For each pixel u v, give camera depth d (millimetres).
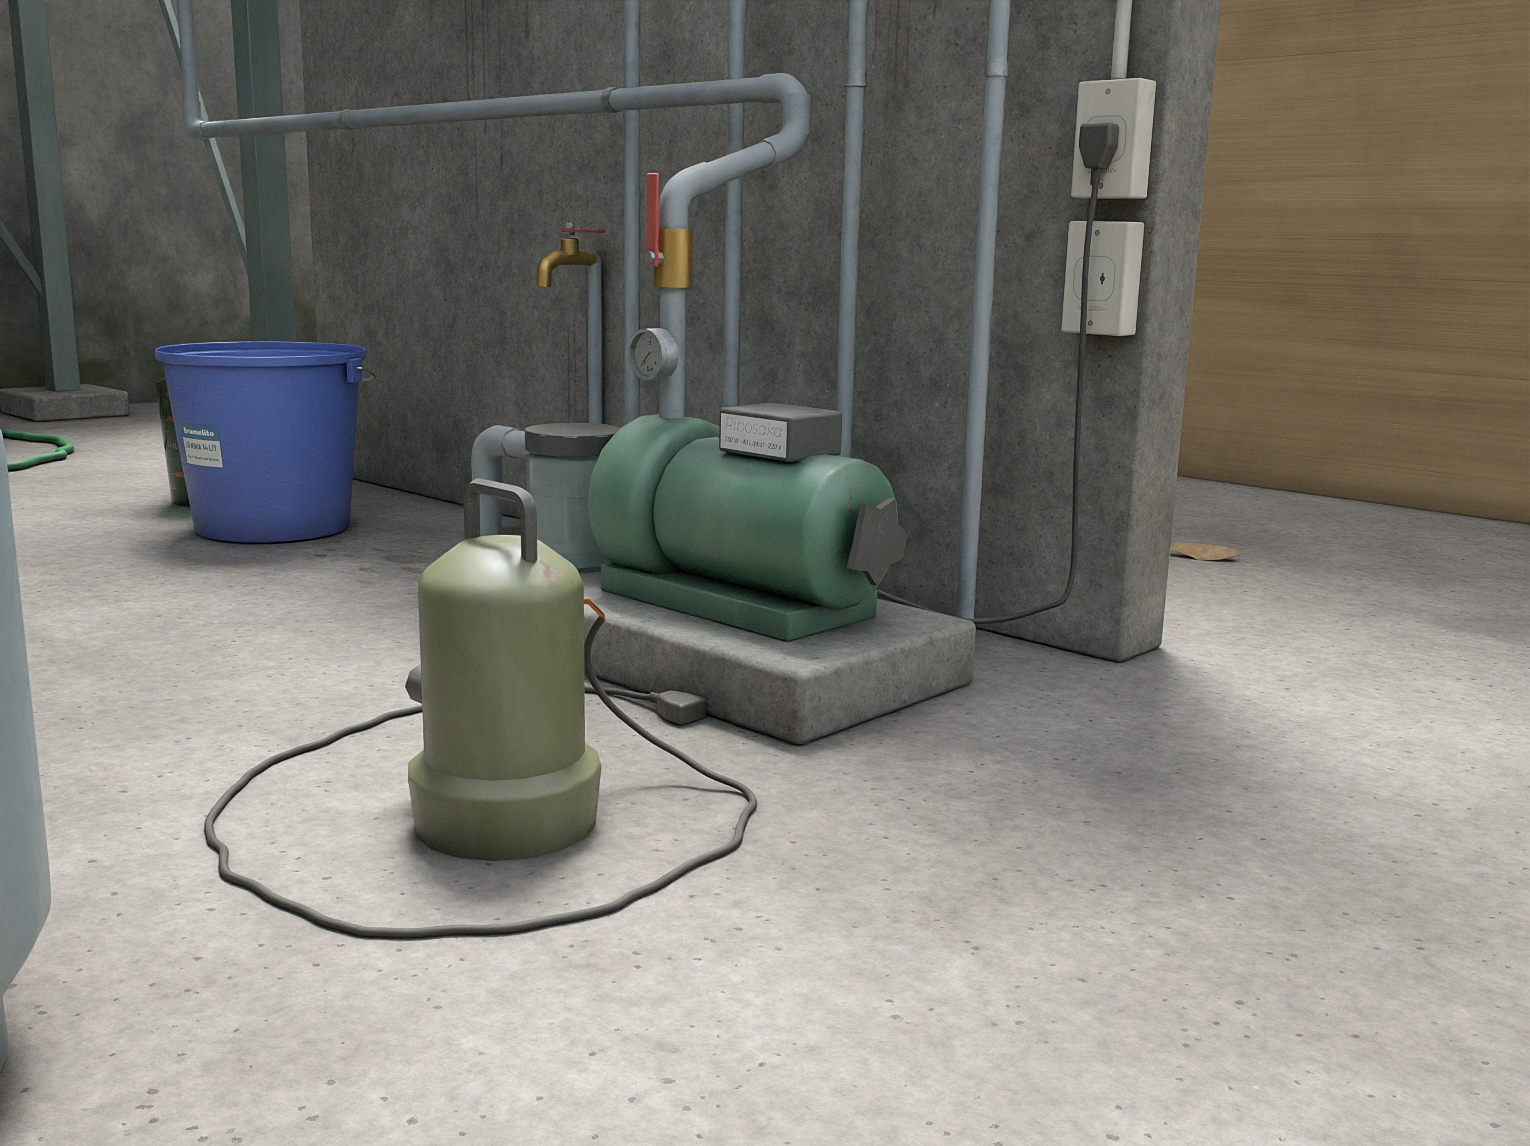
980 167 1583
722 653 1330
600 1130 724
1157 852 1076
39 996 837
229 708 1348
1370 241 2553
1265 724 1374
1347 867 1058
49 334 3316
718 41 1821
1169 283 1490
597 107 1792
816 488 1330
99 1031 802
